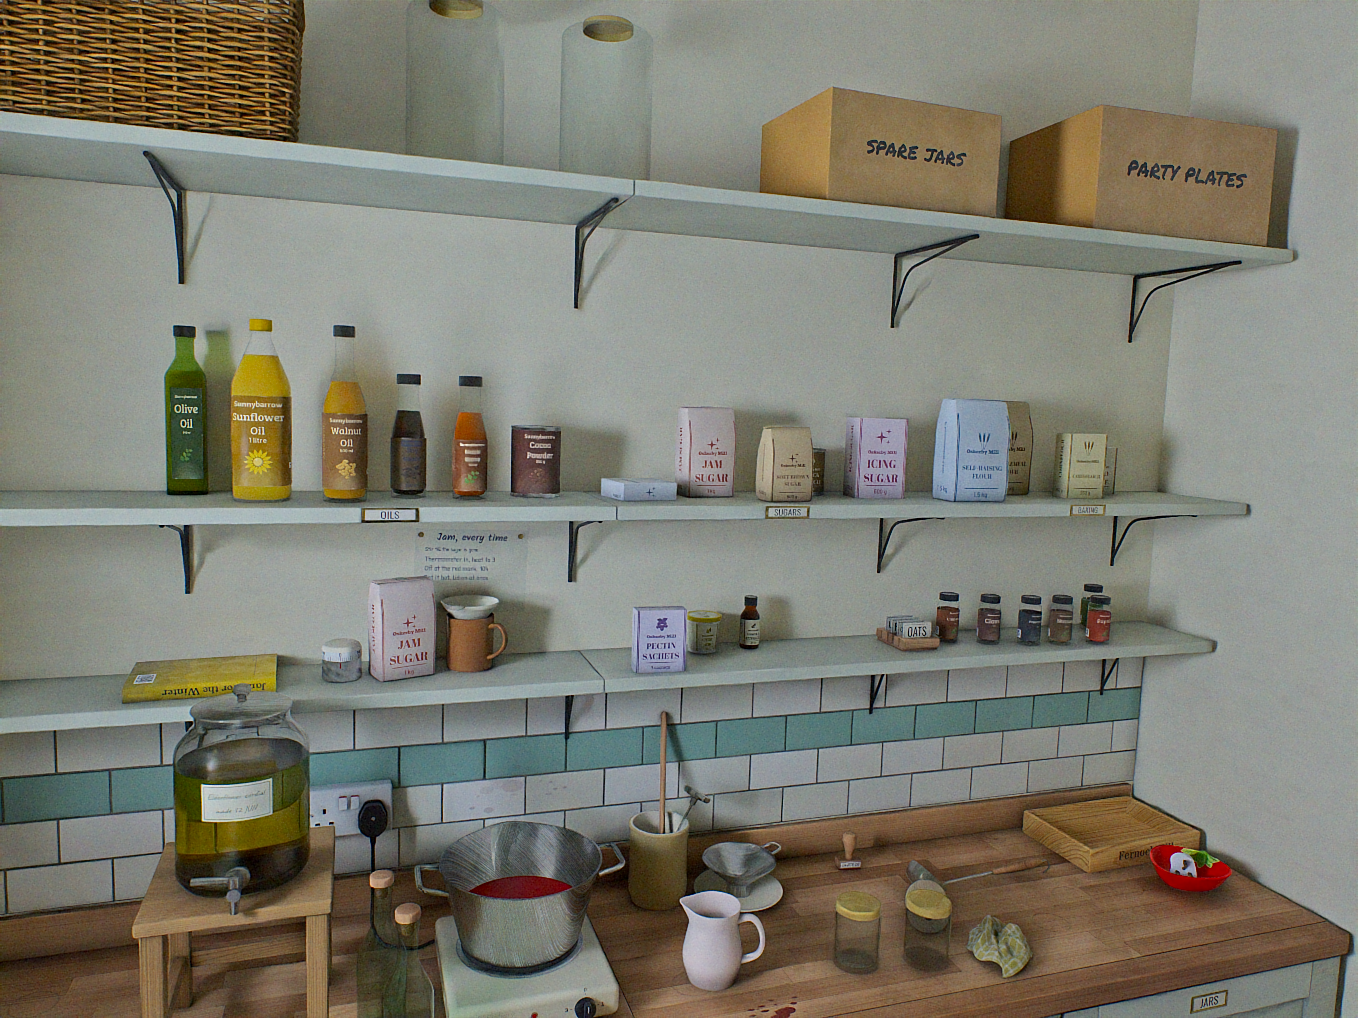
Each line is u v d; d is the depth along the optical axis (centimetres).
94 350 151.4
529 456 162.2
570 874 162.2
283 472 144.9
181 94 127.1
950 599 195.3
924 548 203.5
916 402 199.0
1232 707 203.0
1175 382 216.7
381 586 156.5
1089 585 211.6
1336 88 181.2
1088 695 221.4
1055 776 220.6
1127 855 200.0
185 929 124.3
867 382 194.9
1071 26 200.9
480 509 148.0
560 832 164.6
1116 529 217.8
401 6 159.9
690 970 154.0
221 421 158.2
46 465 151.0
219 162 132.6
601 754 185.0
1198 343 210.8
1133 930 175.7
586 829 185.7
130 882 161.0
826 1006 150.6
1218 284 206.0
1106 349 212.7
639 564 183.8
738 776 194.9
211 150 126.8
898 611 203.1
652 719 187.5
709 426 172.0
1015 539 210.6
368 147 160.7
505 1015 138.9
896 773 206.8
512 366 172.1
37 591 152.5
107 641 156.4
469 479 156.4
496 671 165.5
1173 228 179.1
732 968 153.2
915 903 162.1
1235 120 201.9
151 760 160.0
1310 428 186.3
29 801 154.9
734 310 184.2
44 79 122.0
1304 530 187.6
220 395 157.7
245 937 164.3
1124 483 218.3
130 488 155.1
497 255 169.2
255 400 141.9
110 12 123.6
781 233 173.9
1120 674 223.4
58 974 152.4
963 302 199.9
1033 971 161.8
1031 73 199.1
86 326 150.7
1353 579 178.4
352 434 146.0
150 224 151.9
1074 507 183.5
